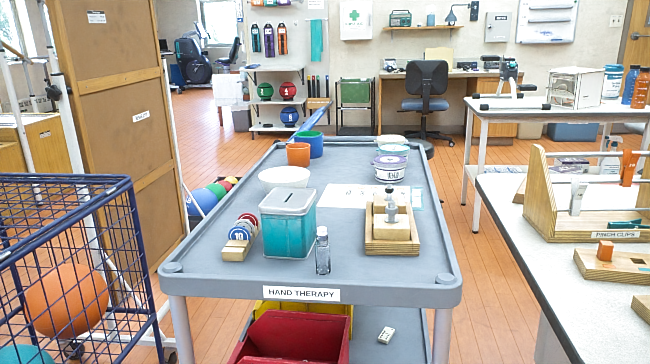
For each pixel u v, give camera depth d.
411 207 0.852
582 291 0.804
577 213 0.985
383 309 1.190
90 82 1.516
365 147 1.359
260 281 0.640
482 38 4.782
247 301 2.116
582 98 2.444
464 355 1.733
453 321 1.932
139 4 1.822
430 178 1.036
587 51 4.697
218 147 4.874
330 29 4.946
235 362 0.938
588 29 4.627
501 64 2.607
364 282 0.627
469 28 4.766
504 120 2.486
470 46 4.823
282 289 0.639
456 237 2.682
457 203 3.183
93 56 1.541
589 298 0.783
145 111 1.881
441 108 4.402
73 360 1.768
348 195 0.979
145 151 1.886
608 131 2.858
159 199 2.010
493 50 4.808
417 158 1.234
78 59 1.466
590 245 0.965
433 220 0.845
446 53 4.415
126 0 1.731
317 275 0.671
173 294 0.667
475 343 1.796
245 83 5.300
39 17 7.077
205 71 9.494
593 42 4.661
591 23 4.606
